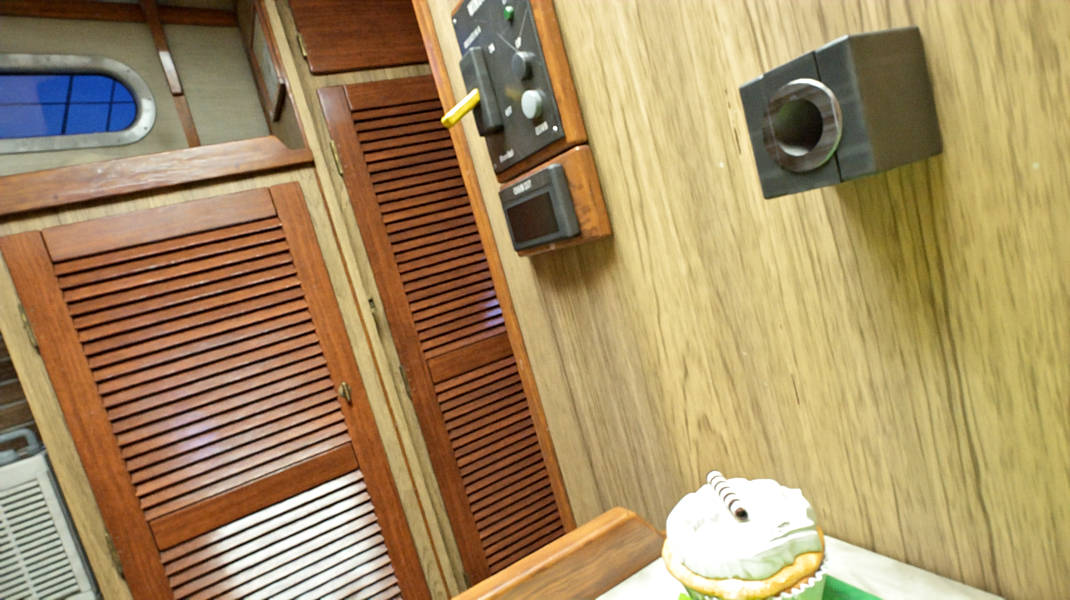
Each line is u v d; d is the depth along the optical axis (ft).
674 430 1.406
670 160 1.157
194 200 3.728
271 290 3.910
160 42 4.715
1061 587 0.774
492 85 1.553
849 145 0.691
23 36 4.187
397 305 4.552
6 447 4.931
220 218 3.786
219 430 3.772
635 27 1.133
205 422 3.736
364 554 4.163
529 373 1.991
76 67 4.392
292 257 3.982
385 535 4.211
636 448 1.576
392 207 4.562
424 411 4.627
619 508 1.164
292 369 3.971
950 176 0.745
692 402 1.317
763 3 0.893
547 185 1.411
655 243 1.267
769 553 0.795
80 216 3.496
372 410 4.248
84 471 3.471
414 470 4.367
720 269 1.127
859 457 0.983
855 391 0.952
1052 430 0.730
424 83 4.700
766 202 0.993
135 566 3.527
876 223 0.843
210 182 3.814
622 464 1.665
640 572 1.129
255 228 3.882
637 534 1.138
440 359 4.698
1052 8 0.617
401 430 4.330
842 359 0.956
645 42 1.122
